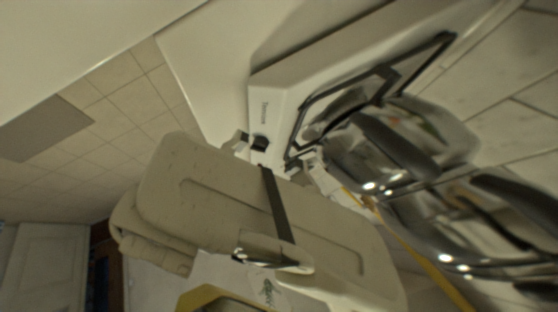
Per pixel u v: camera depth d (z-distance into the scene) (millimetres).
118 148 1461
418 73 251
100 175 1713
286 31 212
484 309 433
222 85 252
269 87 218
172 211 84
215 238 84
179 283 1869
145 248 83
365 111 228
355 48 197
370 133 179
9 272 1714
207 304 79
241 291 1652
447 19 192
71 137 1207
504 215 153
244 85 265
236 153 463
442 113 194
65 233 2369
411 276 578
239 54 218
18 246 1862
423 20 185
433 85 343
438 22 191
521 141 274
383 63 211
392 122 206
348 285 82
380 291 92
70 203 1998
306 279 97
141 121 1288
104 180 1814
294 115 262
